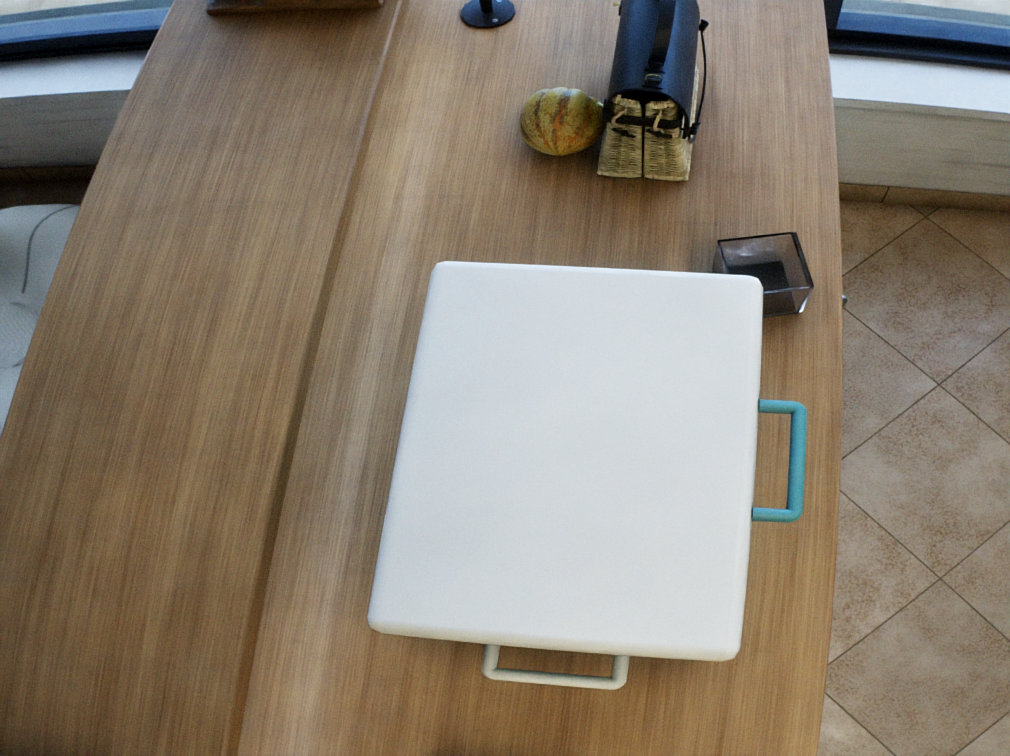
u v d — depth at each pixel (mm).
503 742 867
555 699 879
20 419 891
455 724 878
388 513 719
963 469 1798
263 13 1076
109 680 779
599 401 735
